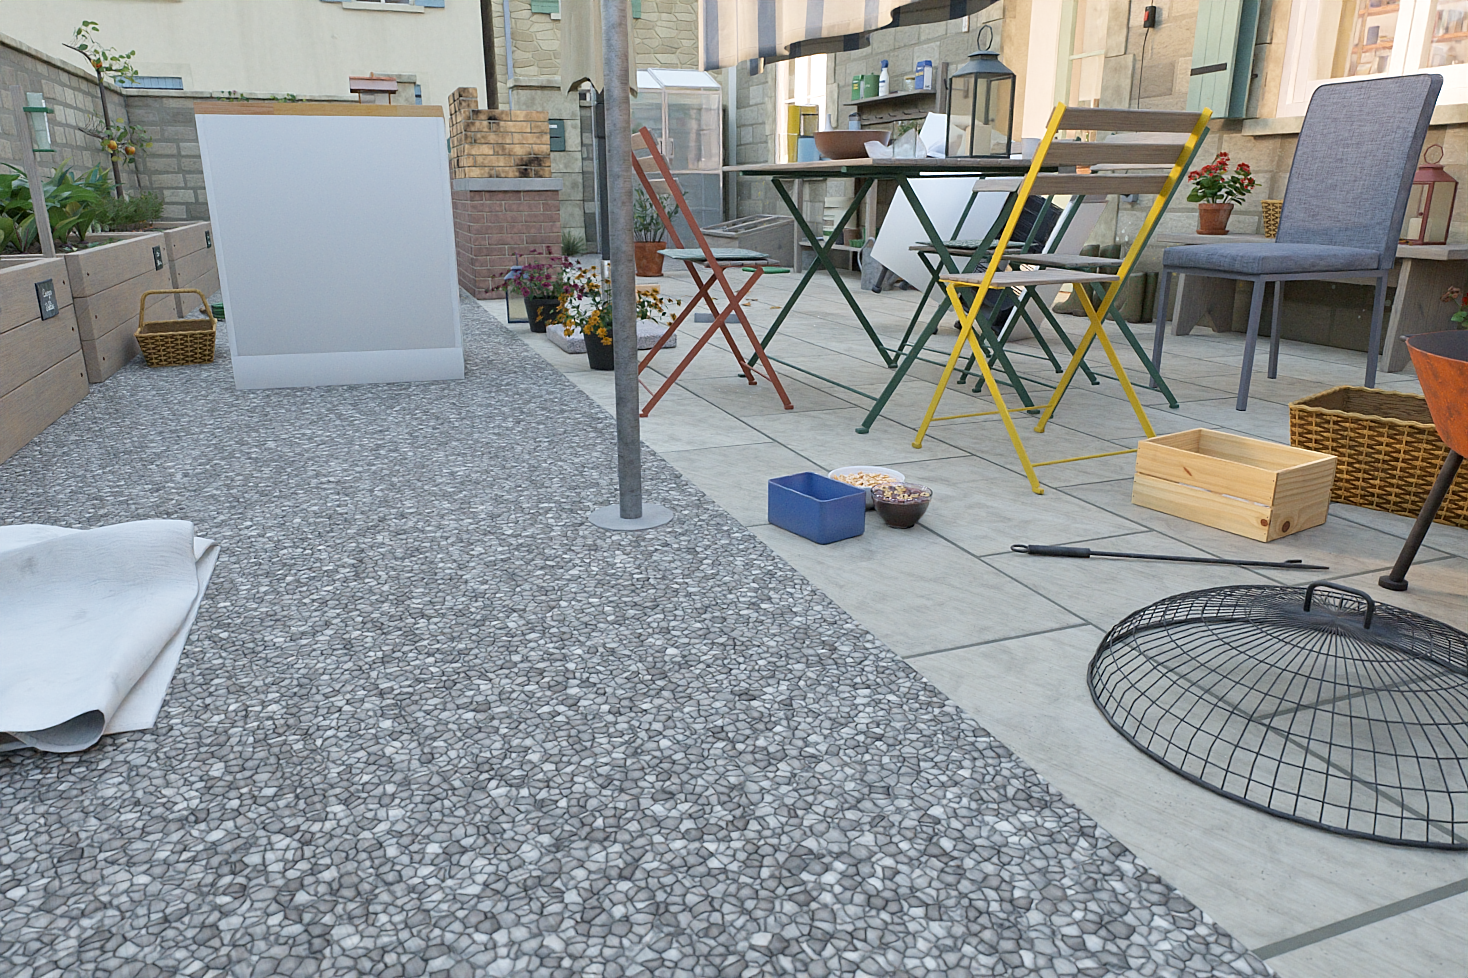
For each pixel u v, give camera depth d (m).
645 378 3.595
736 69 10.113
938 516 2.075
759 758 1.195
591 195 10.264
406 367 3.529
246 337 3.371
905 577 1.749
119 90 8.365
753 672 1.407
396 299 3.457
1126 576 1.750
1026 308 4.309
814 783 1.145
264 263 3.321
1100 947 0.896
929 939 0.907
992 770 1.169
